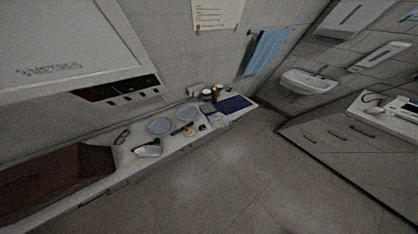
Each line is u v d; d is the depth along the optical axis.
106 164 0.456
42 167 0.351
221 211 0.877
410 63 0.658
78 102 0.406
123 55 0.152
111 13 0.113
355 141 0.757
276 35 0.632
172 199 0.918
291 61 1.134
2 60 0.103
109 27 0.122
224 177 1.048
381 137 0.640
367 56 0.717
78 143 0.415
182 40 0.418
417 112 0.606
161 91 0.502
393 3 0.553
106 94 0.372
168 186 0.981
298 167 1.138
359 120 0.667
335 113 0.742
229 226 0.819
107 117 0.543
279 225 0.833
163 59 0.442
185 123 0.678
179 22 0.362
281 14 0.583
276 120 1.592
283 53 1.043
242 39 0.586
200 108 0.773
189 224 0.819
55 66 0.125
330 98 1.079
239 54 0.684
